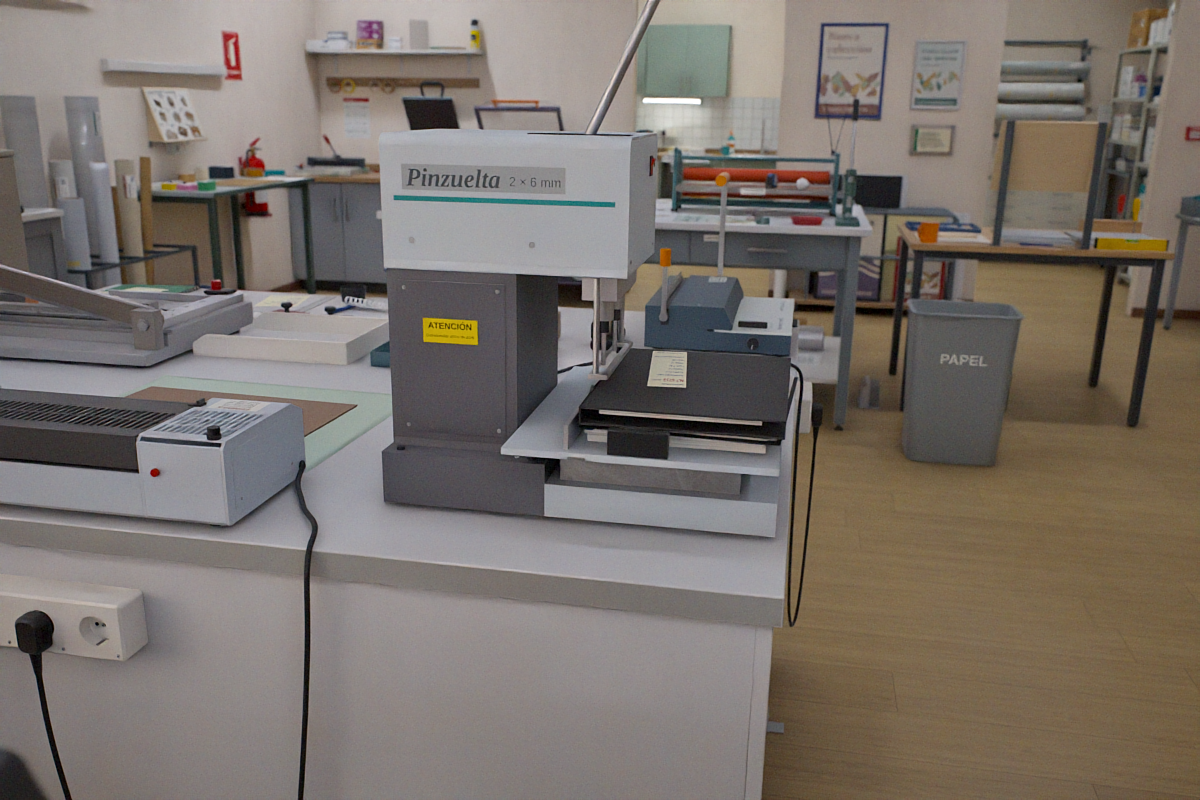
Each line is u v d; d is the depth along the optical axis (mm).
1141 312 7228
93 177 4992
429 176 1230
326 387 1864
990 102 7070
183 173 6267
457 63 7727
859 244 4399
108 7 5555
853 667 2692
